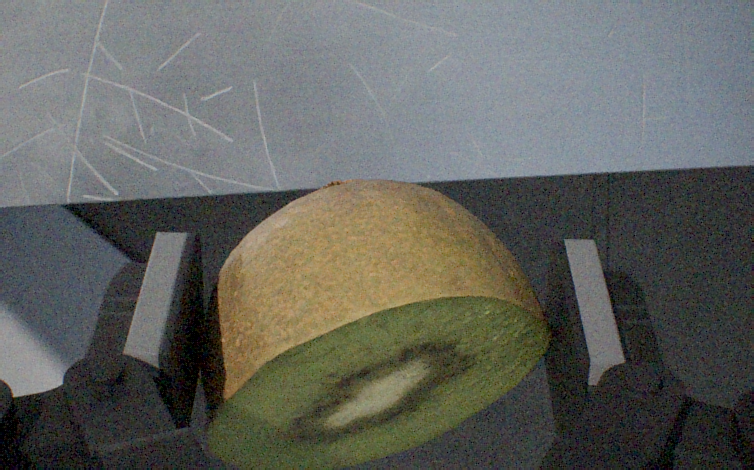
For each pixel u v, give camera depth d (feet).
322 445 0.751
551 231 4.207
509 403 4.342
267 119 1.164
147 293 0.666
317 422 0.721
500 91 1.182
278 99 1.161
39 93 1.134
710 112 1.210
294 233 0.674
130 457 0.525
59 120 1.142
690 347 4.370
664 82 1.197
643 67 1.191
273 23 1.143
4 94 1.130
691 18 1.185
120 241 4.053
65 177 1.155
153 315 0.649
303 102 1.164
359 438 0.756
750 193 4.255
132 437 0.562
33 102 1.135
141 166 1.161
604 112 1.198
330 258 0.658
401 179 1.192
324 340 0.645
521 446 4.388
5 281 4.000
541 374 4.329
